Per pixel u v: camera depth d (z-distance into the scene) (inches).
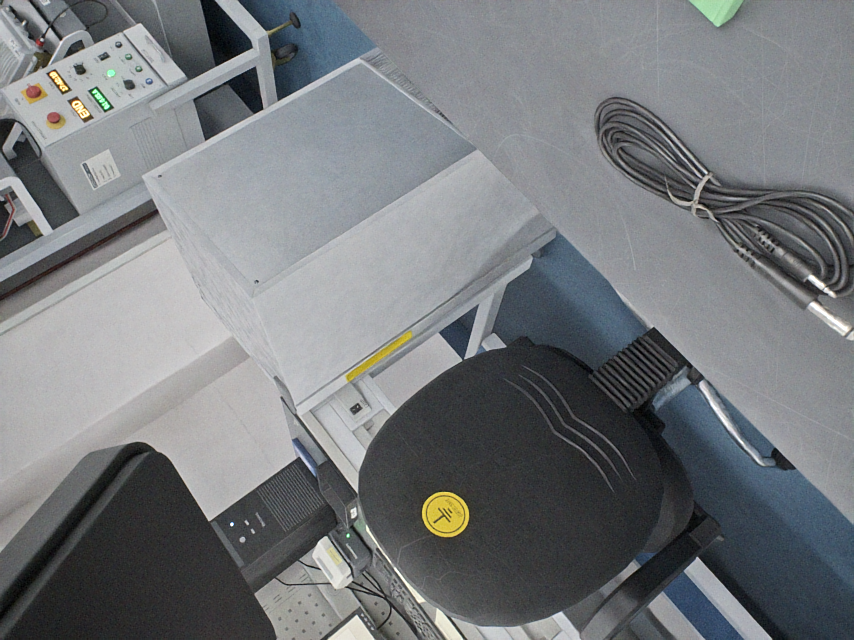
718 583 92.46
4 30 113.23
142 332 111.24
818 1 12.24
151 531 3.13
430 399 58.23
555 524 52.69
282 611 103.57
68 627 2.69
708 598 92.79
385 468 54.27
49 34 114.17
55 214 116.60
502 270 84.76
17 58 112.25
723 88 14.54
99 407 106.27
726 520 93.68
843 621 85.96
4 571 2.72
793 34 12.85
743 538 92.87
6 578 2.67
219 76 110.15
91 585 2.82
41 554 2.76
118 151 110.72
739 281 17.01
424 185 68.99
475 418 56.69
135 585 3.00
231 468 113.61
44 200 117.52
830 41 12.43
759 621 101.15
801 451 18.54
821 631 90.65
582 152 18.86
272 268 64.97
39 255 113.56
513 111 20.20
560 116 18.78
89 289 113.66
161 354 109.98
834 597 84.74
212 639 3.31
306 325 69.50
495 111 20.85
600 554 52.50
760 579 95.03
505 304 108.98
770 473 81.37
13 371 107.81
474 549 51.07
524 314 105.99
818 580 85.33
